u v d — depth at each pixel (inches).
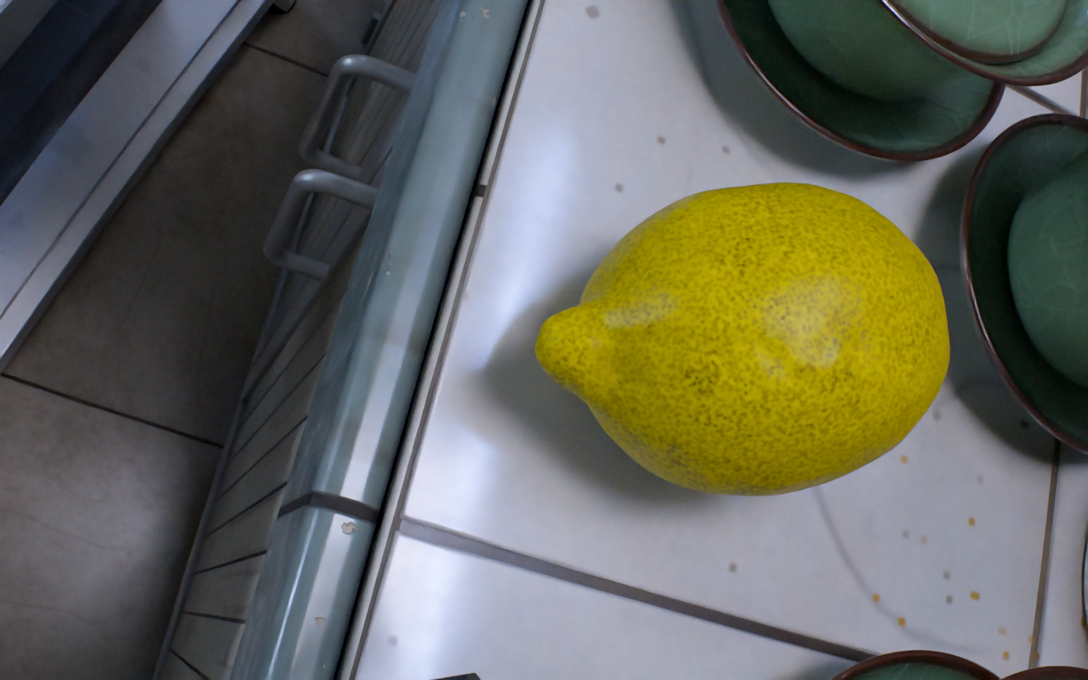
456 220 11.44
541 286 11.62
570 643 10.89
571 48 12.38
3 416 38.74
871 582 12.29
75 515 38.95
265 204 43.98
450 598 10.57
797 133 13.27
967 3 10.97
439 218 11.31
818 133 12.34
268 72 45.19
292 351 27.04
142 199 42.24
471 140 11.65
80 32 32.83
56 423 39.38
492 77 11.91
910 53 11.41
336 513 10.31
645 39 12.77
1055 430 12.59
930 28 11.04
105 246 41.36
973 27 11.10
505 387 11.24
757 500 11.99
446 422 10.94
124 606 38.88
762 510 11.98
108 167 36.24
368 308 11.04
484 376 11.18
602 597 11.11
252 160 44.16
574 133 12.16
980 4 11.01
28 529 38.25
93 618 38.41
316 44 46.20
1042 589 13.21
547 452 11.25
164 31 37.89
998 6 11.08
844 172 13.40
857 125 13.03
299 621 9.99
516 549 10.92
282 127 44.91
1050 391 13.34
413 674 10.28
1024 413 13.63
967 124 13.31
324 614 10.06
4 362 34.83
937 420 13.10
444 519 10.72
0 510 38.04
